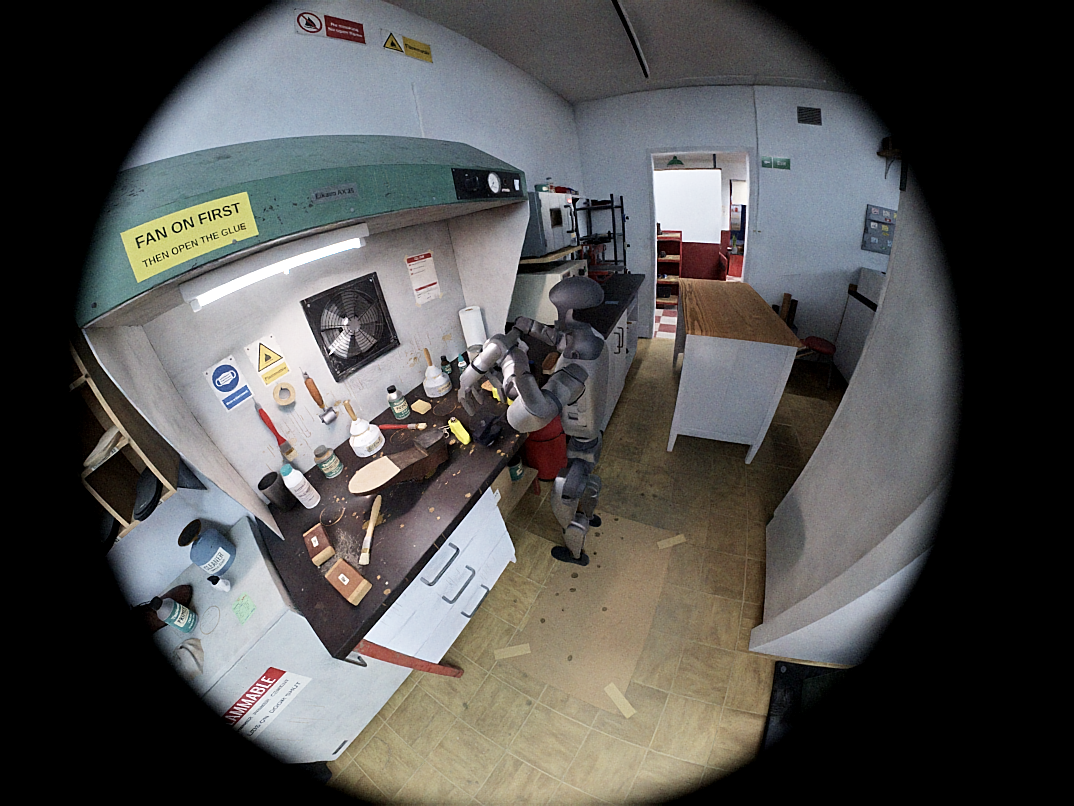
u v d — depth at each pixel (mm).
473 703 720
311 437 818
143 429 321
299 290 717
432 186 589
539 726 622
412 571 513
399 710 678
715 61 1095
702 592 952
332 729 438
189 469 503
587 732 576
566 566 1232
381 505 669
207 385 517
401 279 1045
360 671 575
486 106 1276
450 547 680
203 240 244
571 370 676
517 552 1345
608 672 768
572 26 942
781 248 1928
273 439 702
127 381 203
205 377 509
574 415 801
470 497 667
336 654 340
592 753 501
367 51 640
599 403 760
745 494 1310
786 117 1270
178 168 226
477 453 800
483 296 1308
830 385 1831
